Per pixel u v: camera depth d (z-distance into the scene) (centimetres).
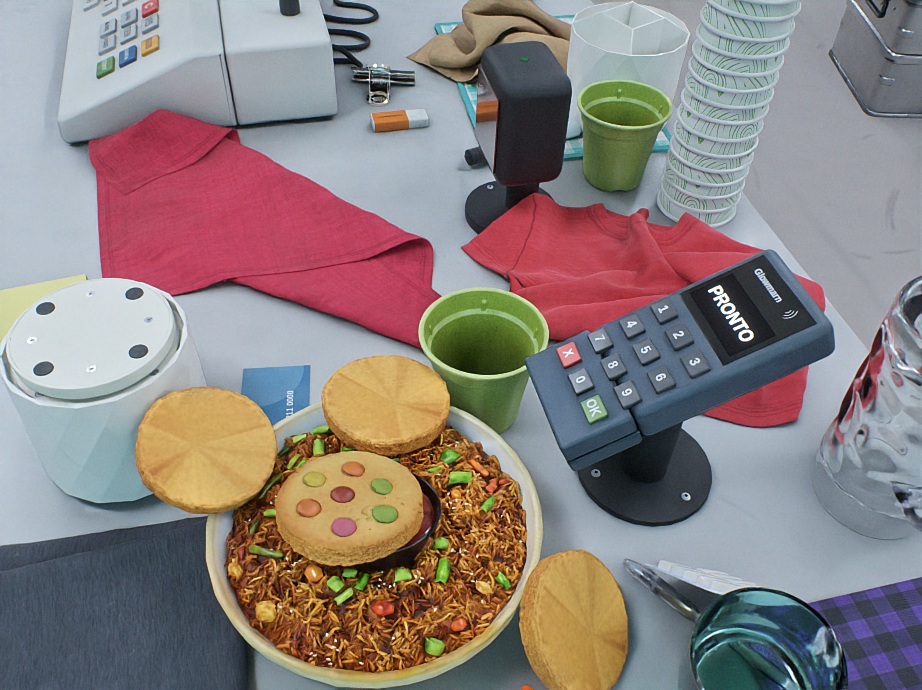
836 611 57.2
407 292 77.7
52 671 51.9
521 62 74.4
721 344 53.6
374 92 101.7
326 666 49.2
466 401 62.9
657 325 56.3
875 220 212.0
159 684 51.6
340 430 56.7
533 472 64.6
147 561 57.0
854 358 74.0
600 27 91.6
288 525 49.4
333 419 57.2
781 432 68.0
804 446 67.1
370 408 58.1
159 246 79.6
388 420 57.4
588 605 52.7
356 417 57.4
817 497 63.8
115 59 93.9
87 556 56.7
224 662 52.1
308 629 49.8
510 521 55.7
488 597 51.9
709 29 73.6
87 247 81.0
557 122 74.9
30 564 57.4
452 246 82.8
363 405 58.3
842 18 264.1
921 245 205.6
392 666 49.0
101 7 104.4
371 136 95.7
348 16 116.0
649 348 55.1
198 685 51.3
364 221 83.0
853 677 54.1
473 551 52.5
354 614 49.7
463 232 84.4
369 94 101.4
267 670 53.5
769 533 61.5
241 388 69.4
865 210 214.7
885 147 235.2
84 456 56.4
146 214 83.3
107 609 55.0
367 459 54.4
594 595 53.3
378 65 97.8
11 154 91.1
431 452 57.9
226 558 54.1
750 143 80.4
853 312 188.4
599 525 61.5
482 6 105.1
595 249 82.6
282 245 81.4
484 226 83.2
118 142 88.4
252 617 51.2
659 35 91.4
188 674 51.8
